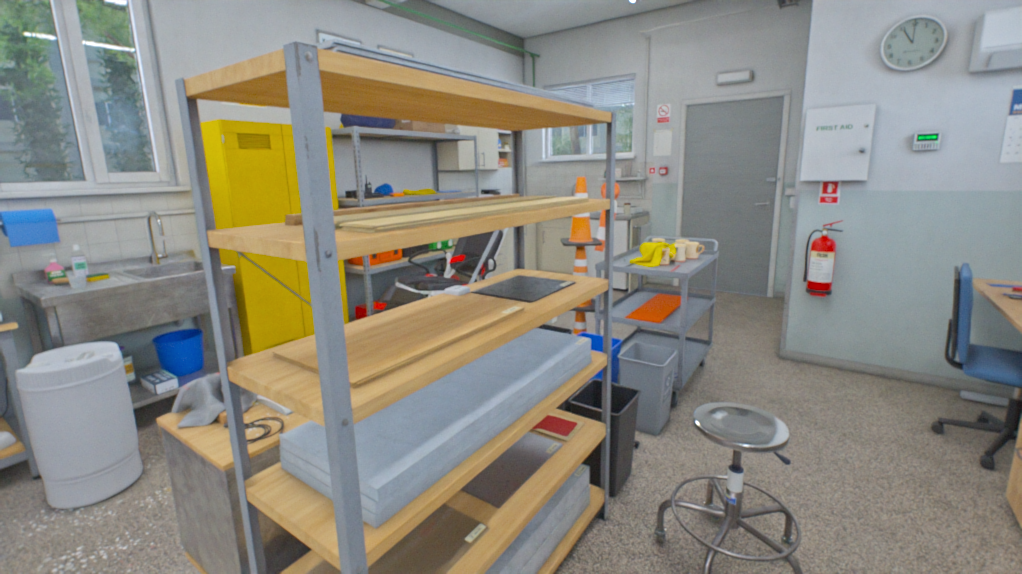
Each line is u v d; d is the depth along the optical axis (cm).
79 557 180.6
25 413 198.6
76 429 201.3
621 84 572.2
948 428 253.5
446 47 518.3
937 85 277.6
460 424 116.5
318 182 73.1
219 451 119.5
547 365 150.5
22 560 179.9
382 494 94.5
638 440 249.4
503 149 568.9
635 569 169.1
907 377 309.3
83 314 239.2
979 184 274.6
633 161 576.8
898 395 290.7
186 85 90.8
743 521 162.4
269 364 103.4
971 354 236.2
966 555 171.7
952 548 174.9
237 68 79.1
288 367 101.6
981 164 272.7
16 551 184.3
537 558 153.7
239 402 108.5
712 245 540.8
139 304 258.2
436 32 503.9
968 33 266.6
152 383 271.8
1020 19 241.3
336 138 417.0
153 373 285.8
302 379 95.4
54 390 195.8
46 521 200.3
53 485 204.1
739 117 502.5
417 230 91.8
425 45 492.8
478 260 373.4
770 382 312.3
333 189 366.5
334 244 76.5
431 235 95.1
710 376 323.4
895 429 253.8
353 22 420.2
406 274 500.9
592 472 208.8
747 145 502.8
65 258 277.2
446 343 111.3
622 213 562.7
